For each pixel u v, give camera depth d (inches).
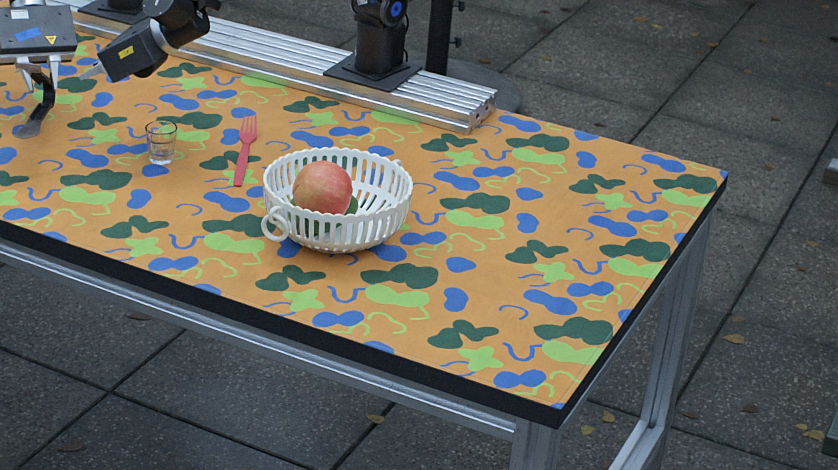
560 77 180.09
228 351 123.52
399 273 81.55
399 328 76.75
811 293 139.46
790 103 179.45
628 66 185.08
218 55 103.91
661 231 88.17
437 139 96.67
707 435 118.36
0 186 86.62
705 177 95.03
